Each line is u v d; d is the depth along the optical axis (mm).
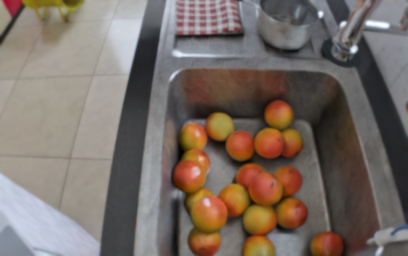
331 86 671
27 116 1574
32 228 526
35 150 1455
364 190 526
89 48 1892
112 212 466
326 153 710
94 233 1240
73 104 1630
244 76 670
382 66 660
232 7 754
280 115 699
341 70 660
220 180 716
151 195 484
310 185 713
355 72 657
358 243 524
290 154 712
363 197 527
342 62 670
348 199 585
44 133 1516
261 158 752
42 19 2072
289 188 640
